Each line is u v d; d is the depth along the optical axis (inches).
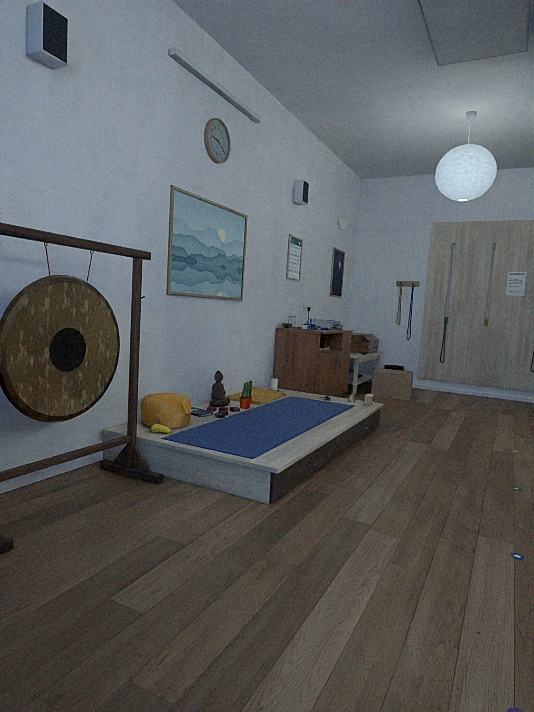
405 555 79.08
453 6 115.92
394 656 55.40
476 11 117.26
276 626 59.38
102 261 111.33
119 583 66.38
